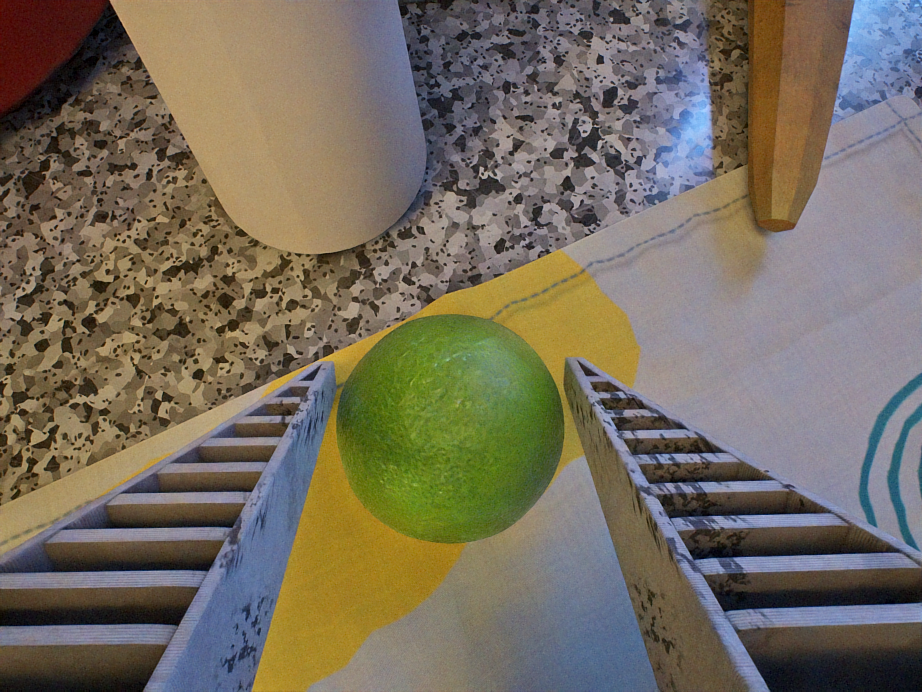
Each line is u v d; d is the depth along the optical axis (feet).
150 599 0.226
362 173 0.419
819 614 0.207
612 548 0.445
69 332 0.489
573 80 0.569
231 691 0.232
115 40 0.573
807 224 0.527
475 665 0.421
